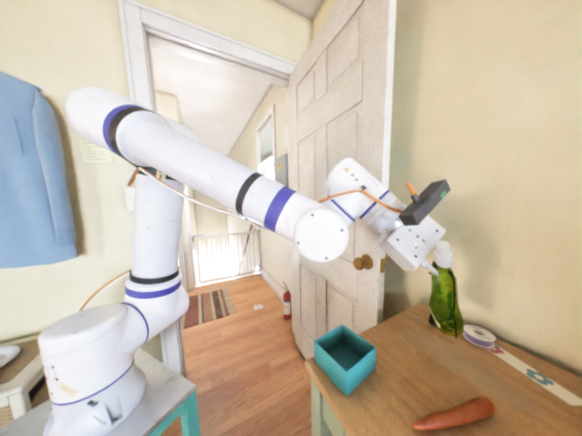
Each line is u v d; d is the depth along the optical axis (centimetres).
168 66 171.2
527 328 52.5
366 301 76.3
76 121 38.5
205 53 105.1
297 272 136.7
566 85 44.1
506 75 52.3
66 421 44.9
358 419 35.5
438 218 70.0
